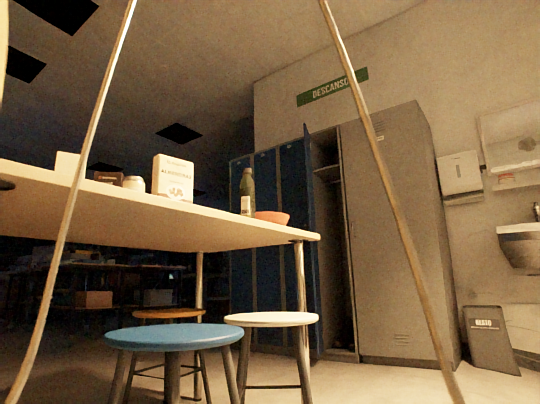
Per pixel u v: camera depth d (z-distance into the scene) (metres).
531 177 2.170
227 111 4.674
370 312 2.205
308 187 2.408
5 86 3.933
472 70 2.506
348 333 2.539
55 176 0.579
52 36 3.159
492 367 1.924
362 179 2.408
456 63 2.588
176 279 9.759
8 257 12.663
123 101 4.352
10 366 2.352
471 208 2.357
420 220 2.111
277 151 2.956
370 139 0.218
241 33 3.222
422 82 2.740
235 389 0.737
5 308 4.968
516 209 2.185
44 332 3.993
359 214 2.375
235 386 0.739
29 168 0.545
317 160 2.849
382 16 3.008
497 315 1.939
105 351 2.795
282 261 2.714
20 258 5.173
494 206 2.266
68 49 3.329
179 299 3.935
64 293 4.681
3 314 4.942
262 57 3.583
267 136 3.730
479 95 2.445
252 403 1.501
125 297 3.984
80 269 3.631
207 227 1.029
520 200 2.181
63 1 2.781
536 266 1.916
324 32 3.222
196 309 1.457
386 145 2.340
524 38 2.365
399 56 2.908
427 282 2.019
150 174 7.182
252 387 1.133
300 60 3.624
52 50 3.340
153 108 4.557
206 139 5.545
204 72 3.814
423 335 1.976
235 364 2.305
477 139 2.405
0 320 5.046
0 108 4.399
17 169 0.530
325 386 1.728
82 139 5.410
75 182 0.257
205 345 0.621
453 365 1.879
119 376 0.692
